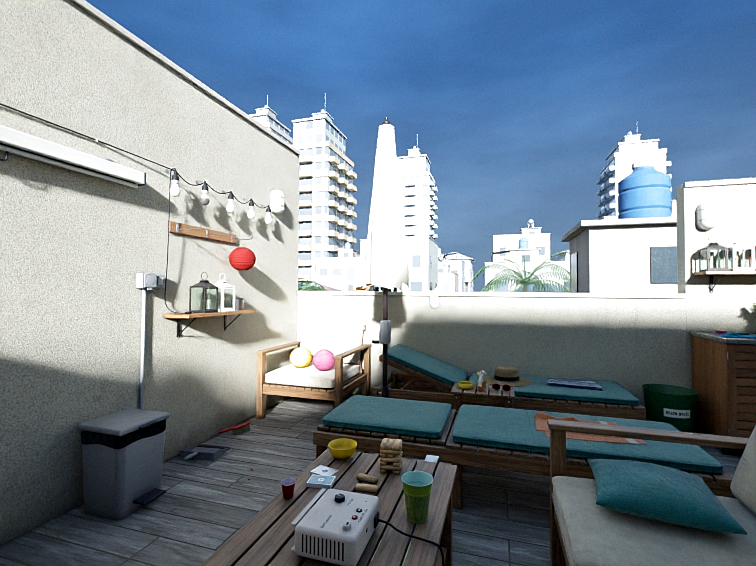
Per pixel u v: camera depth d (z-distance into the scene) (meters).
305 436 2.904
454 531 1.769
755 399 2.533
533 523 1.834
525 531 1.773
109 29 2.119
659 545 1.071
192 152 2.692
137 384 2.279
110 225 2.123
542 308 3.392
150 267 2.366
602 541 1.093
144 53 2.328
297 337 4.092
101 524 1.806
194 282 2.708
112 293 2.133
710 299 3.034
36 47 1.784
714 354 2.730
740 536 1.110
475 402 2.621
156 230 2.408
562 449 1.527
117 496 1.831
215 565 0.960
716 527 1.074
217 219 2.931
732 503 1.288
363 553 1.007
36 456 1.781
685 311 3.081
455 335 3.607
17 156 1.713
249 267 2.995
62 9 1.891
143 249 2.319
